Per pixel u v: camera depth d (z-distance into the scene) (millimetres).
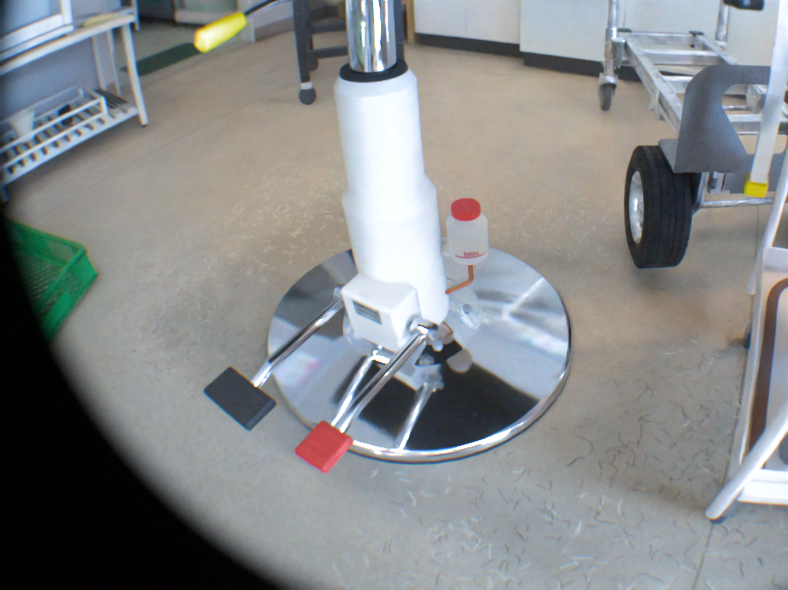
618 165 1425
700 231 1126
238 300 811
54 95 1326
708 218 1176
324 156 1404
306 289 836
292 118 1648
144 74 2073
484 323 786
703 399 679
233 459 479
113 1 2949
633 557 420
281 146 1445
